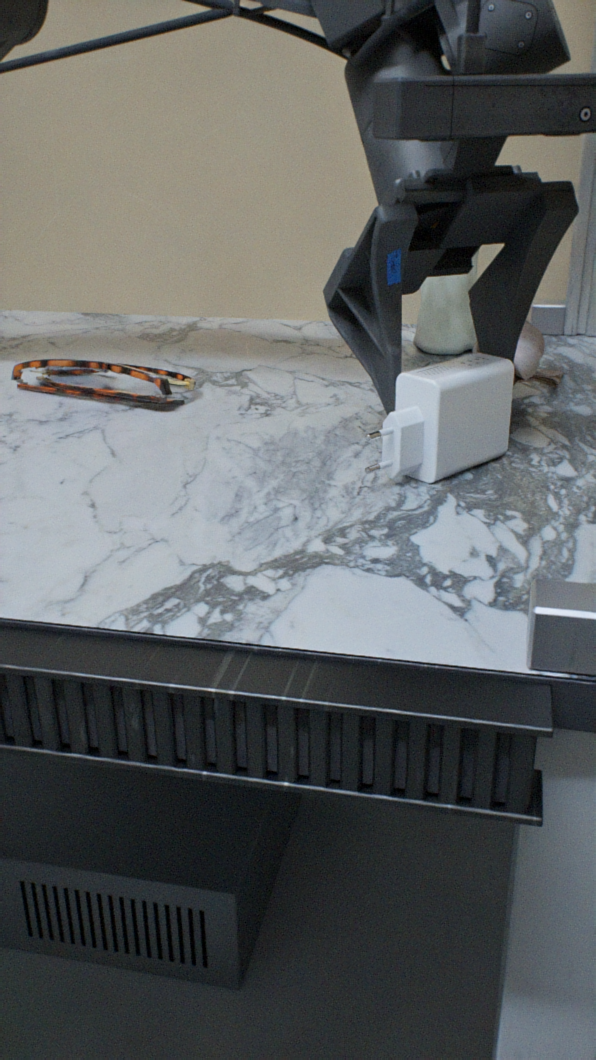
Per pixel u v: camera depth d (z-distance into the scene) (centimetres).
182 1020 79.8
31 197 95.7
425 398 53.0
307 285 93.1
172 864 81.1
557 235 52.7
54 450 60.9
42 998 81.9
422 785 36.5
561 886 42.0
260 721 37.0
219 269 94.4
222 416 66.9
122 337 89.0
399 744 36.3
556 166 84.2
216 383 74.5
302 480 55.6
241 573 44.9
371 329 55.1
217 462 58.5
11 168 95.0
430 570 44.9
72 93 90.8
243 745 38.0
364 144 56.1
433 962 84.7
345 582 44.0
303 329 91.0
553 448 59.9
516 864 42.2
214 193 91.6
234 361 80.5
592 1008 44.4
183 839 83.8
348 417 66.2
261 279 93.9
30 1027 79.4
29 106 92.1
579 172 83.3
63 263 97.7
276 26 58.0
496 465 57.4
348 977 83.4
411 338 87.1
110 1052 77.3
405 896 91.6
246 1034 78.5
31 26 65.7
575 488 53.9
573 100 46.2
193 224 93.2
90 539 48.6
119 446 61.5
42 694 38.8
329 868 95.0
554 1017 45.1
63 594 43.3
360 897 91.5
